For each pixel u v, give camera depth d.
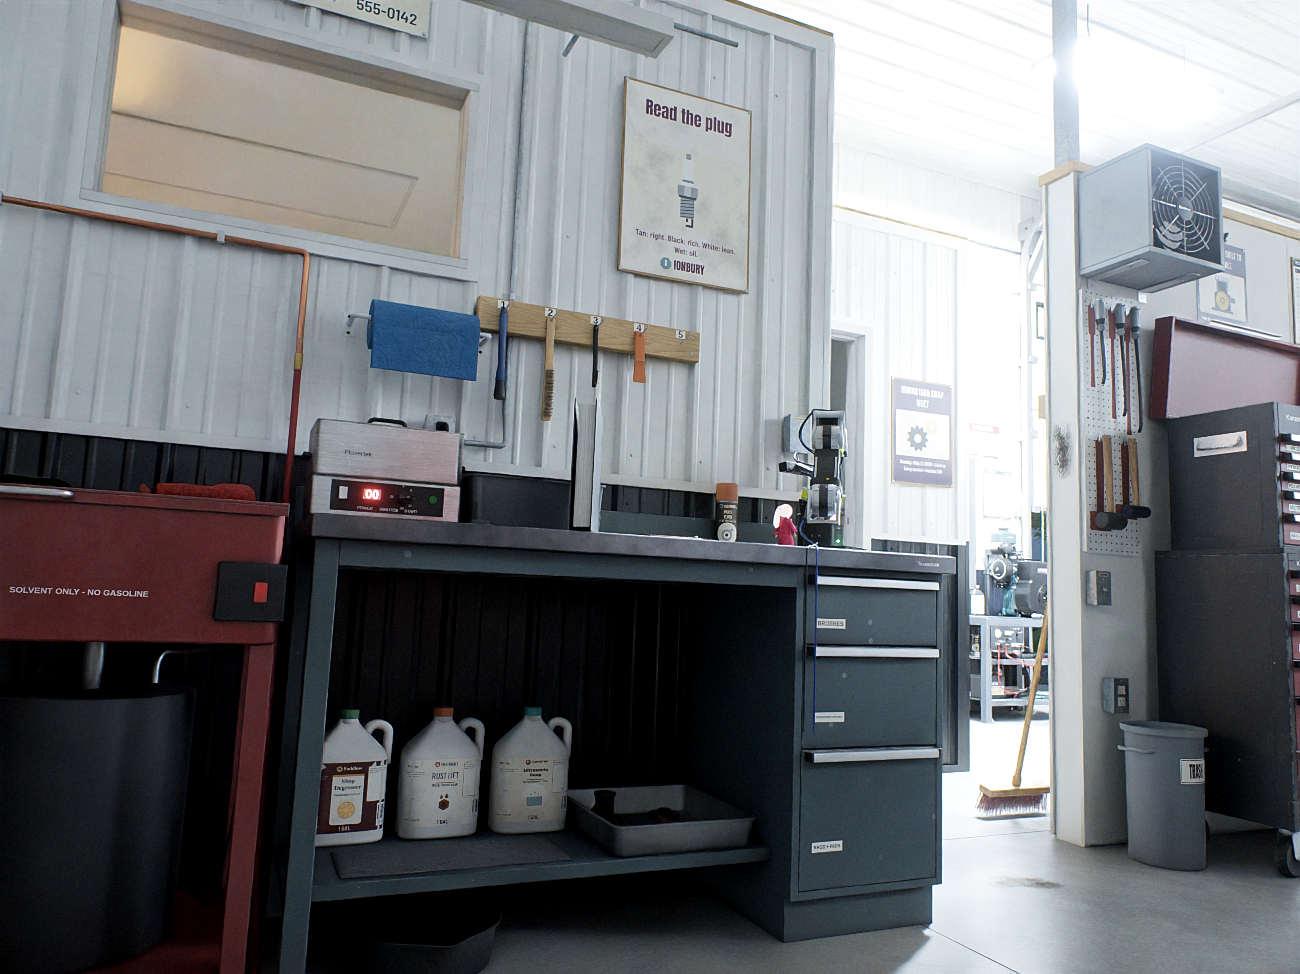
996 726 6.131
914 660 2.286
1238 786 2.911
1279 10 5.399
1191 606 3.105
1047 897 2.513
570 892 2.390
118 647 2.077
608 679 2.533
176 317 2.175
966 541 4.523
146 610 1.534
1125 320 3.350
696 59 2.865
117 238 2.153
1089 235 3.276
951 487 4.515
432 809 2.125
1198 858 2.841
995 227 7.625
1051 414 3.351
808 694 2.151
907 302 4.544
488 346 2.500
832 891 2.127
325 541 1.746
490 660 2.420
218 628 1.576
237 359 2.237
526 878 1.930
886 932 2.194
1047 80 6.208
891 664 2.257
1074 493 3.229
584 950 2.007
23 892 1.499
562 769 2.255
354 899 2.209
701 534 2.668
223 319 2.233
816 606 2.112
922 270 4.603
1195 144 6.262
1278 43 5.703
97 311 2.124
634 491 2.636
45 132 2.115
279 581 1.613
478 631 2.411
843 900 2.171
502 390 2.409
